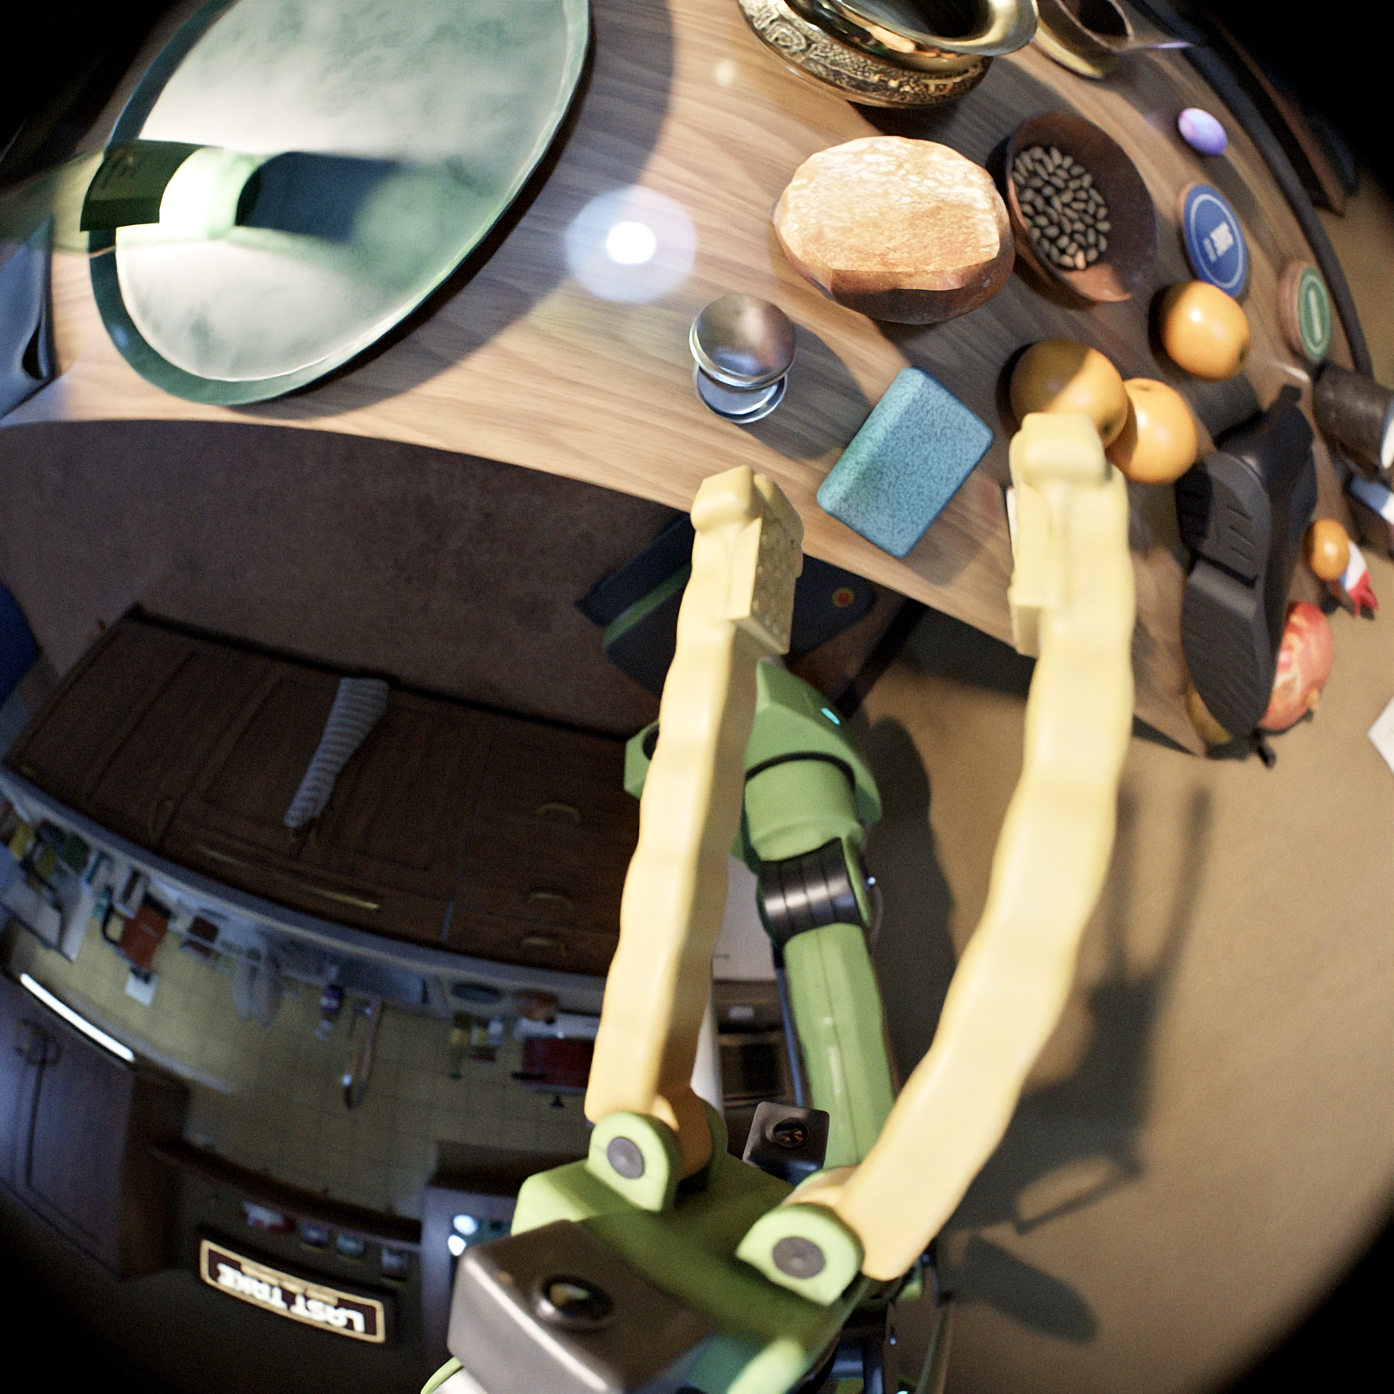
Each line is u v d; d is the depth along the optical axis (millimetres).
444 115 104
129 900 637
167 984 858
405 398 214
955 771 1074
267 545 1114
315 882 909
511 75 93
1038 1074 603
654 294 191
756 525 103
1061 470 60
